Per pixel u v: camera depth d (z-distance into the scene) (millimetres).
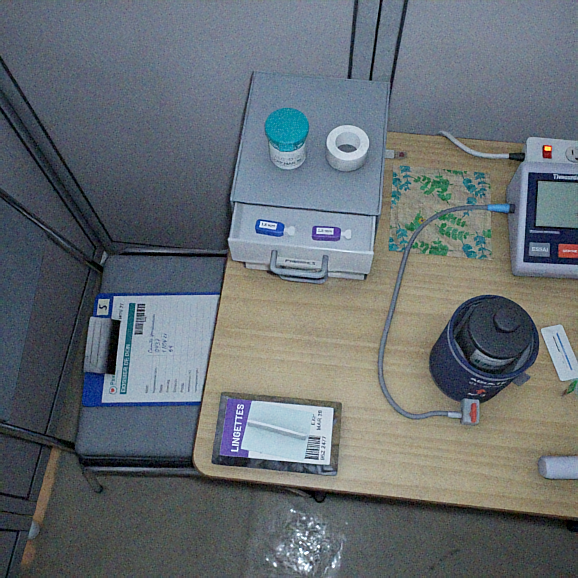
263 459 816
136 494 1527
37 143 1294
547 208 911
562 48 922
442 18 896
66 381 1582
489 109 1059
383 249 961
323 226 807
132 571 1460
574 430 853
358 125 813
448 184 1006
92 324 1183
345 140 794
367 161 791
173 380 1163
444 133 1042
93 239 1661
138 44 1009
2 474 1314
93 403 1147
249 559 1470
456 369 779
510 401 868
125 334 1199
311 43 967
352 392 873
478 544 1483
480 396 827
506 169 1019
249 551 1477
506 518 1506
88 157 1332
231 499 1523
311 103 827
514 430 853
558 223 910
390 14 892
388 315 912
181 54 1019
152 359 1179
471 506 815
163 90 1106
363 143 771
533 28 894
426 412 862
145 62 1046
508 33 907
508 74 981
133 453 1122
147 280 1248
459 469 832
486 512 1511
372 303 926
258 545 1482
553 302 927
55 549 1479
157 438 1125
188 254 1306
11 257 1038
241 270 947
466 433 851
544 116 1060
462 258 955
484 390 795
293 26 939
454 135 1132
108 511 1512
